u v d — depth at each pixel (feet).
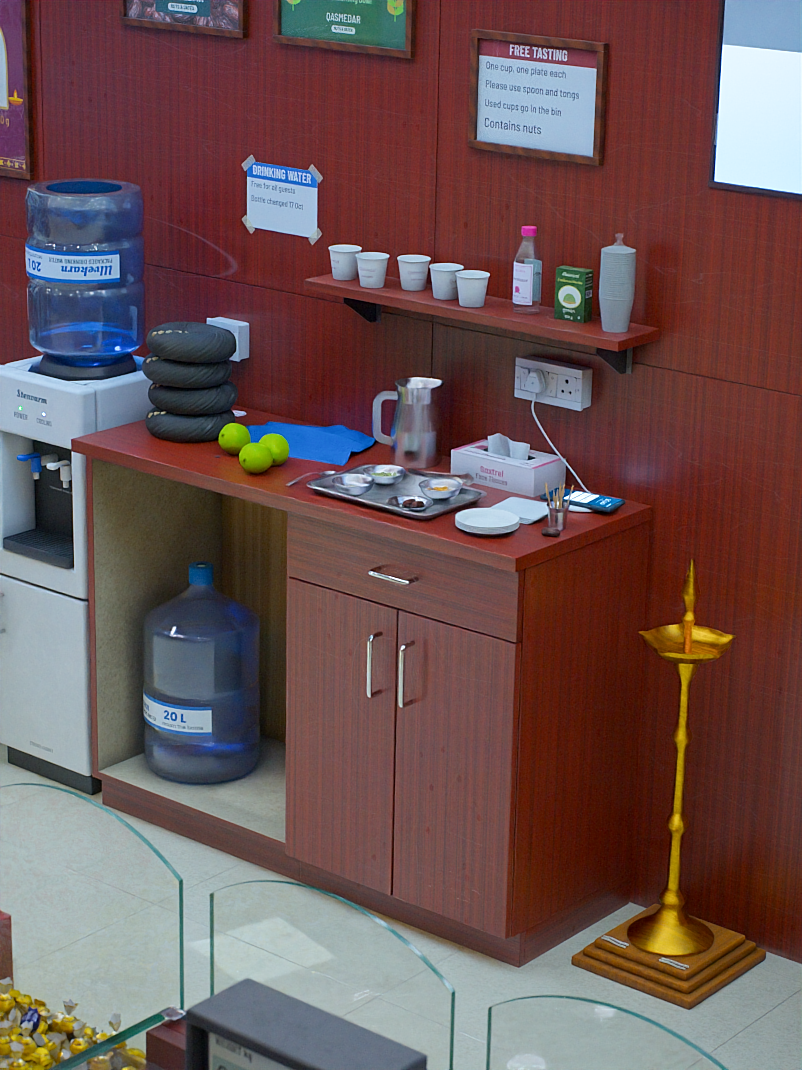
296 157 17.849
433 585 15.951
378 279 17.141
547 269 16.630
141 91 18.703
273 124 17.920
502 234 16.807
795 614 15.981
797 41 15.025
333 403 18.166
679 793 16.156
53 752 19.071
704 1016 15.879
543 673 15.923
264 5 17.715
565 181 16.370
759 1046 15.525
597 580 16.191
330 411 18.203
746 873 16.712
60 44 19.151
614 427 16.571
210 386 17.697
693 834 16.927
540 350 16.824
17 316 20.200
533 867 16.326
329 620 16.626
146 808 18.529
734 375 15.864
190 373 17.563
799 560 15.866
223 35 17.964
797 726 16.170
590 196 16.268
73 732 18.861
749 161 15.432
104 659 18.446
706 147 15.609
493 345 17.077
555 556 15.720
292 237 18.052
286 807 17.316
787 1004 16.054
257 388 18.631
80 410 17.988
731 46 15.327
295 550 16.681
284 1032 6.967
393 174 17.303
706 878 16.942
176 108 18.508
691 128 15.648
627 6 15.748
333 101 17.504
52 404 18.156
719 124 15.510
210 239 18.592
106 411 18.180
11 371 18.451
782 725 16.245
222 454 17.485
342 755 16.839
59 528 18.988
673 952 16.244
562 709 16.192
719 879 16.871
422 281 17.095
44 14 19.190
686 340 16.040
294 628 16.858
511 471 16.704
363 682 16.553
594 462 16.746
